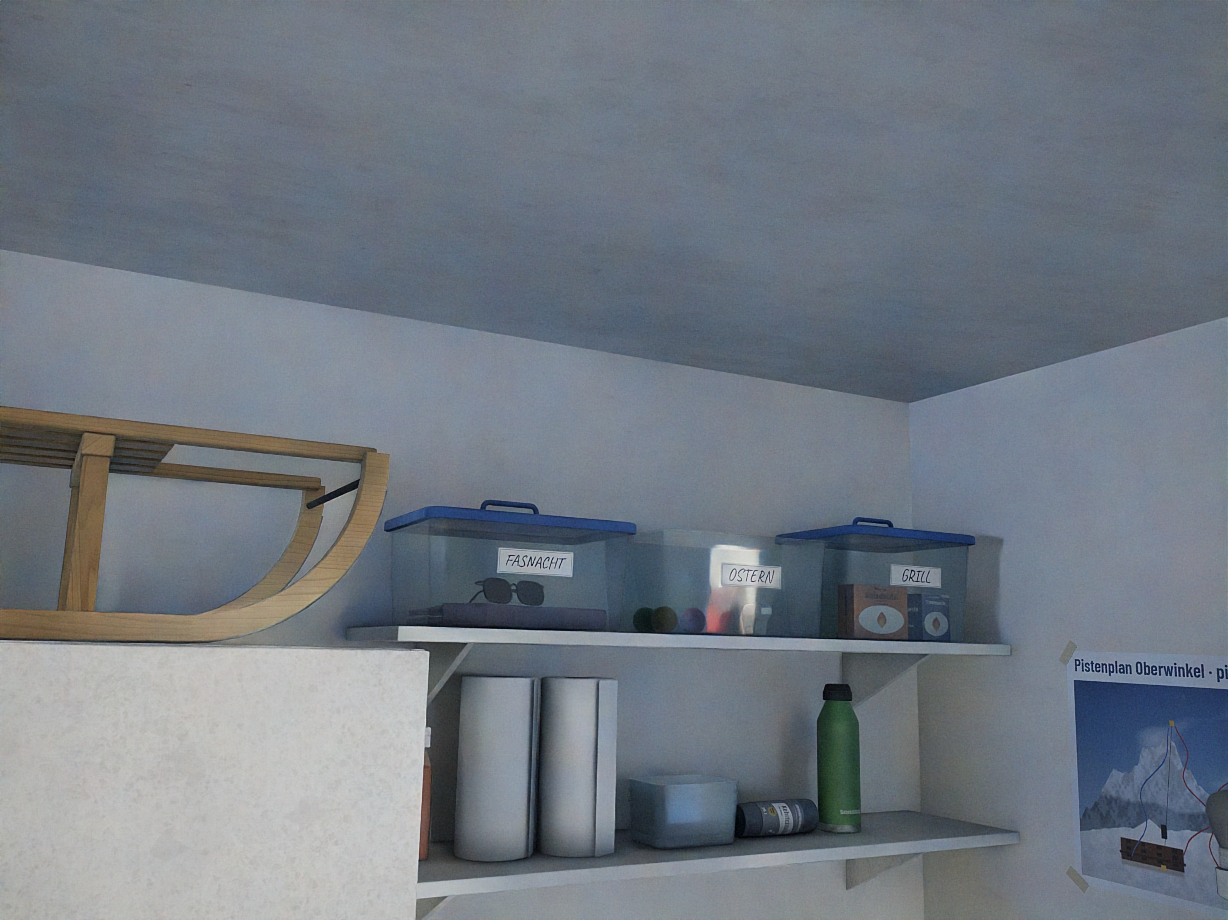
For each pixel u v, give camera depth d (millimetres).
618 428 1950
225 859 1030
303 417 1679
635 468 1955
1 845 945
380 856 1099
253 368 1654
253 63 1012
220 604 1578
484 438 1821
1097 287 1568
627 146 1162
